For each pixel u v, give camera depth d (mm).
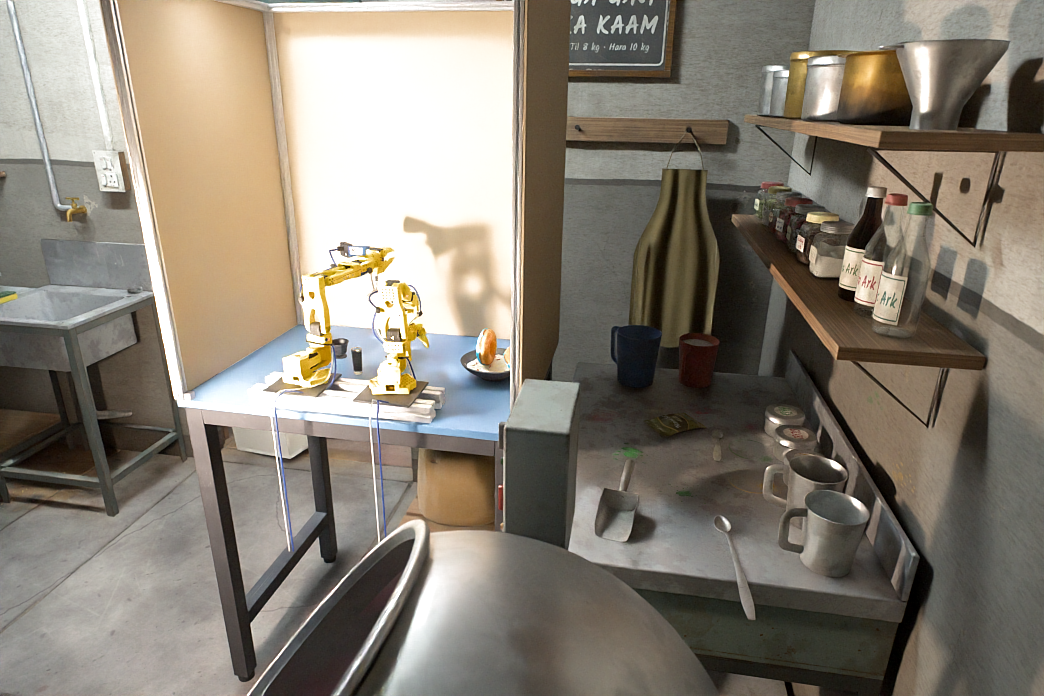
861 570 1134
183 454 3034
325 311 1565
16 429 2952
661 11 2101
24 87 2582
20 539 2499
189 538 2520
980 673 883
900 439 1188
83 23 2434
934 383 1074
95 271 2801
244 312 1829
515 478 893
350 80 1837
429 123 1836
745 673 1181
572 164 2323
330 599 806
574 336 2546
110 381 3009
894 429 1217
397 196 1927
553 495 892
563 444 862
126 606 2181
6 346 2468
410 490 2852
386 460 3085
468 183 1873
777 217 1664
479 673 481
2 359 2493
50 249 2802
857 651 1124
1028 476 812
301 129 1913
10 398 3149
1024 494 817
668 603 1157
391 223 1959
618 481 1389
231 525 1753
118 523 2601
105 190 2627
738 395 1808
